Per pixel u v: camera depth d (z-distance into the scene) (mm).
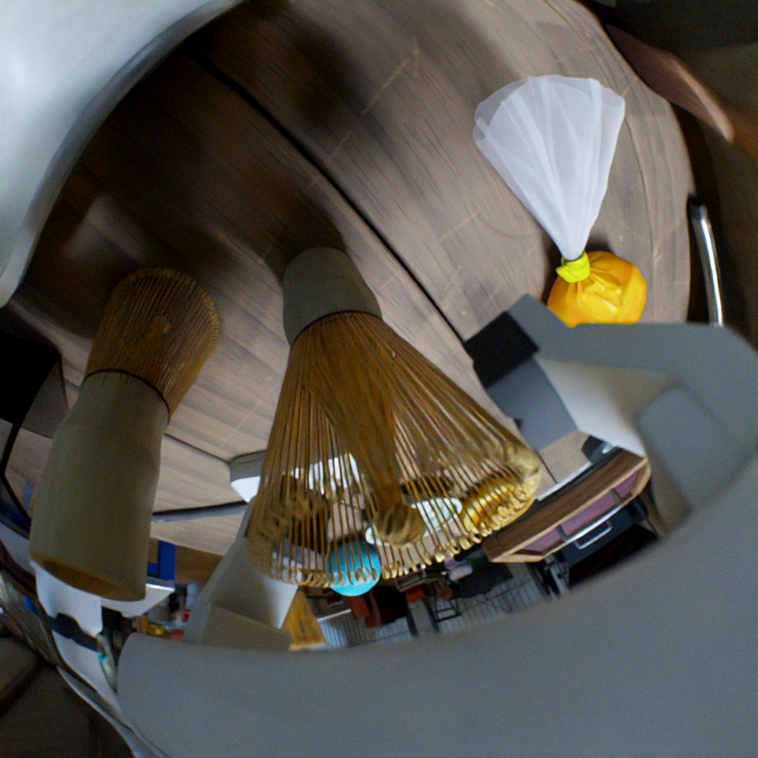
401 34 68
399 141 99
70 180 62
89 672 154
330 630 5054
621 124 99
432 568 3605
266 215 106
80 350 112
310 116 85
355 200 111
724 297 229
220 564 63
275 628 57
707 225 131
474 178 114
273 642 54
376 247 126
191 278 110
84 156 59
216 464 189
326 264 103
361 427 64
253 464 184
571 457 358
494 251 140
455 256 138
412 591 3500
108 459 55
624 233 149
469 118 96
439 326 163
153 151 76
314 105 83
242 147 86
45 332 98
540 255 148
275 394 164
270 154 91
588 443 331
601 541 874
